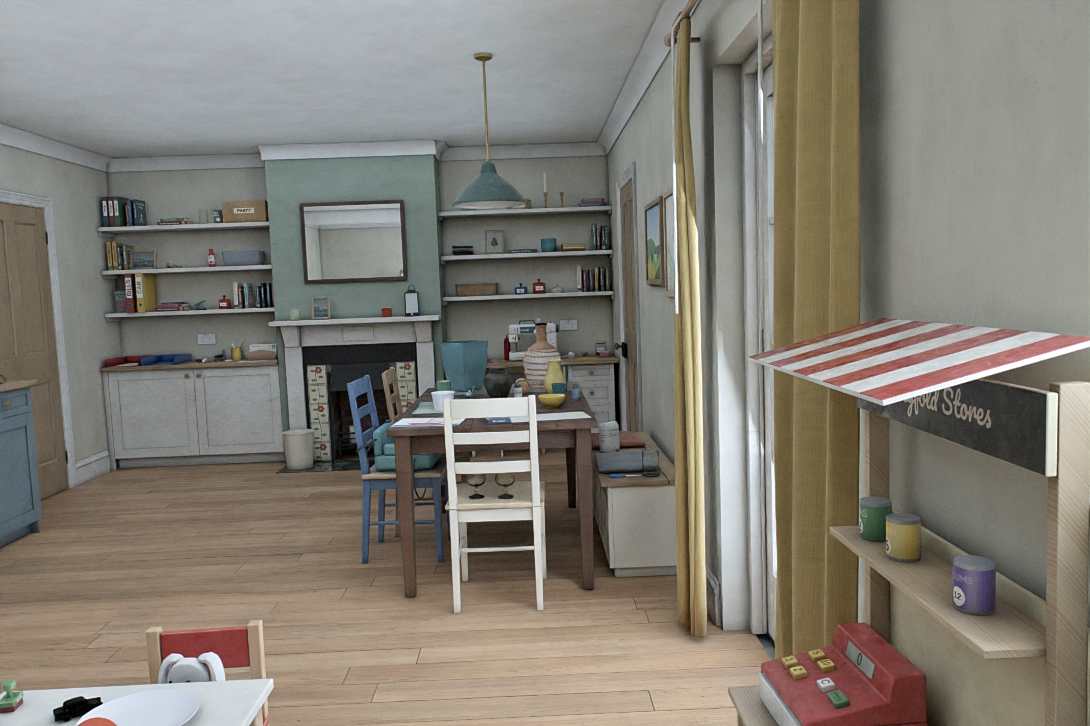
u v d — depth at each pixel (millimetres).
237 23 3583
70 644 3358
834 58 1613
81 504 5670
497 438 3436
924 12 1452
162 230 6863
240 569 4191
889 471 1665
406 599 3698
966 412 1182
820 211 1694
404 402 6748
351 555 4345
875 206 1683
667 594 3641
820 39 1663
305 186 6597
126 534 4901
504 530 4686
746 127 3034
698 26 3271
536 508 3499
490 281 7049
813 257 1711
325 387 6725
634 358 5705
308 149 6541
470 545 4437
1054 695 1032
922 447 1520
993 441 1116
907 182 1539
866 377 1122
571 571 3977
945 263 1411
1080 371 1076
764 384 3103
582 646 3152
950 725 1379
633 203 5278
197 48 3921
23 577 4203
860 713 1358
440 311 6704
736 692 1605
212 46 3898
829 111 1664
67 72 4255
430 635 3305
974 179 1310
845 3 1594
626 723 2593
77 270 6401
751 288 3086
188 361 6976
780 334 1815
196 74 4375
